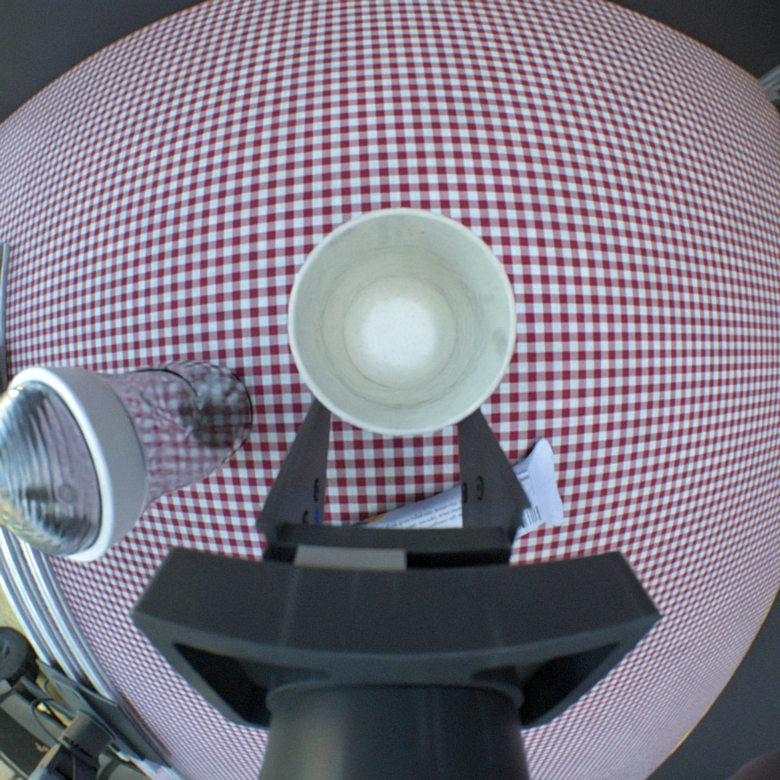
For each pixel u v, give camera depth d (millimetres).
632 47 162
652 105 169
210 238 192
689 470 197
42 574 208
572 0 158
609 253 185
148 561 216
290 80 179
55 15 93
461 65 174
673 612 210
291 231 190
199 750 251
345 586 54
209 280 194
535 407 196
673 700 227
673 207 179
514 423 197
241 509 208
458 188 185
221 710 61
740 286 181
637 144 175
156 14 159
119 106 181
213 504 208
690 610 210
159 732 252
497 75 174
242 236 191
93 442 74
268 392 200
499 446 96
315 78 178
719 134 166
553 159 180
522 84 174
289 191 188
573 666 57
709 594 208
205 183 188
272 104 181
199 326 197
